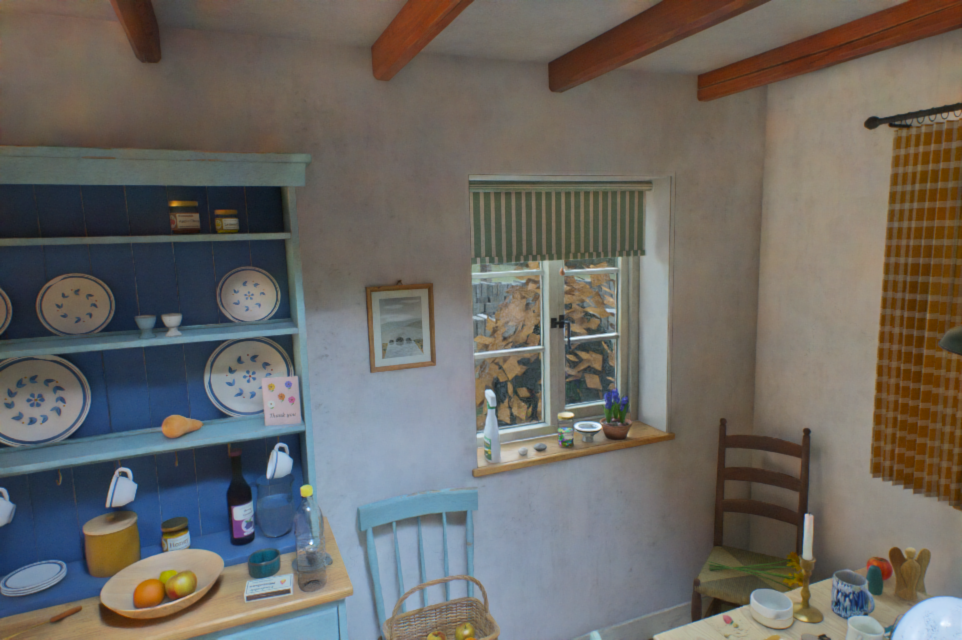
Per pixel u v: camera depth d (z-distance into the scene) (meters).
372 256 2.098
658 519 2.742
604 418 2.697
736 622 1.703
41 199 1.713
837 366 2.470
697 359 2.712
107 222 1.779
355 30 1.843
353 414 2.142
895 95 2.186
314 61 1.950
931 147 1.977
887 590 1.839
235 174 1.690
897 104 2.182
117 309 1.815
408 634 2.087
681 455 2.746
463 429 2.313
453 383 2.273
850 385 2.427
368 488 2.198
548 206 2.470
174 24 1.765
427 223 2.158
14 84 1.672
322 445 2.114
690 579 2.861
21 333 1.735
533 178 2.418
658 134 2.483
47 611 1.653
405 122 2.084
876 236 2.284
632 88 2.409
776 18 1.858
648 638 2.782
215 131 1.868
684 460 2.756
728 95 2.441
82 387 1.786
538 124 2.274
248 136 1.904
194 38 1.817
